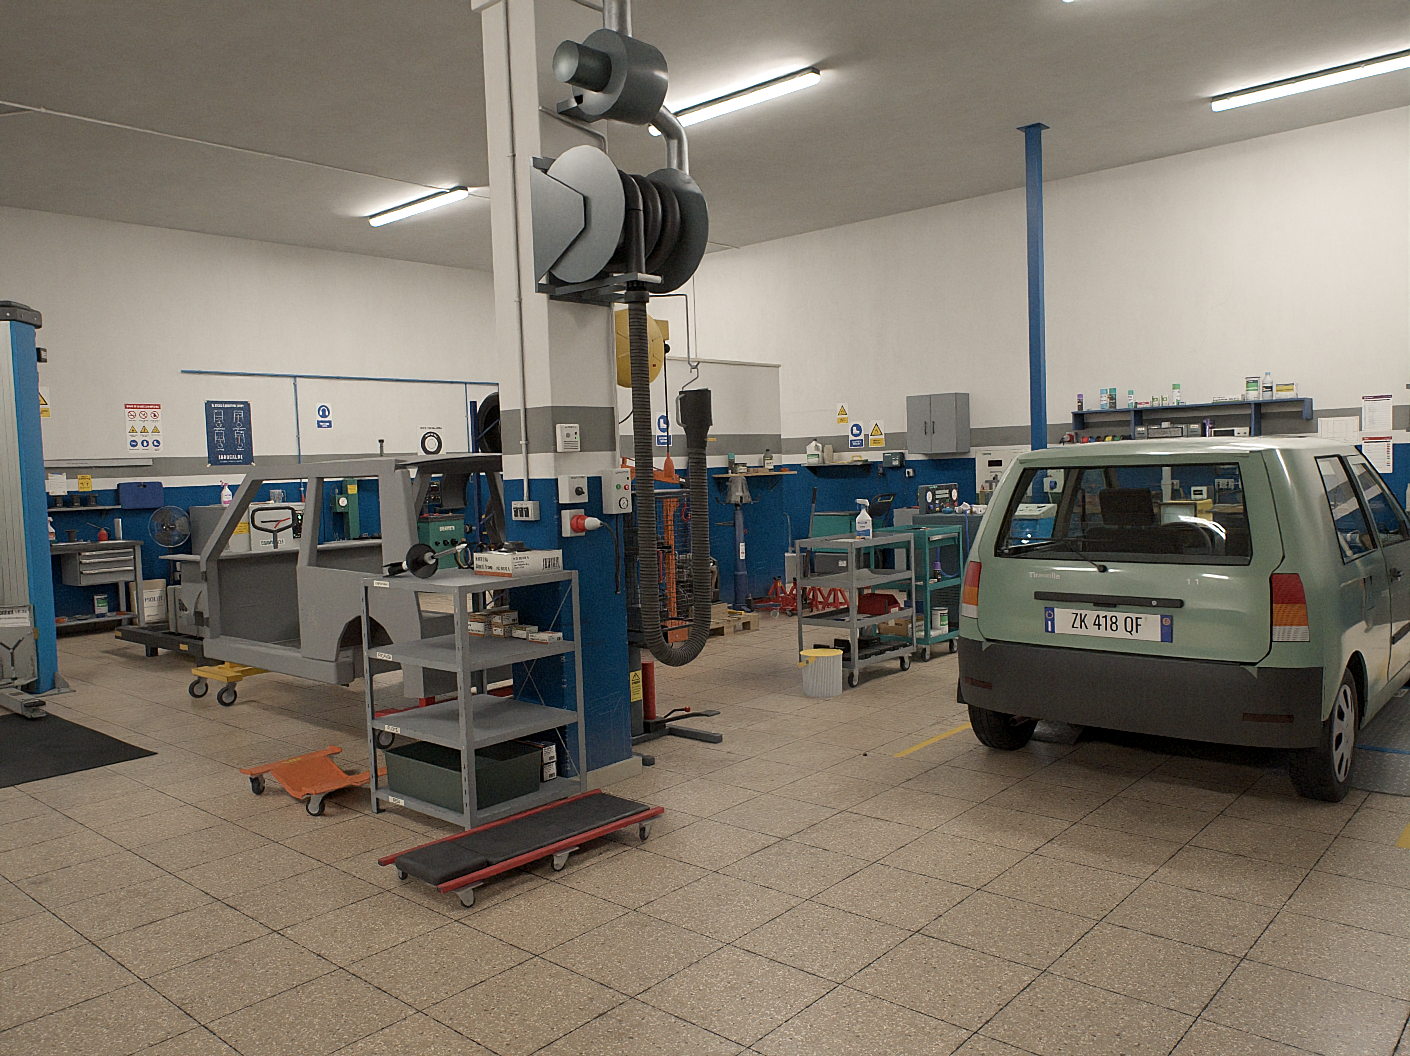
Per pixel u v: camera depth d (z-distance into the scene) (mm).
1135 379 10047
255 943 3283
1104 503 5471
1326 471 9042
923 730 5539
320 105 7592
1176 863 3650
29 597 7277
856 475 12191
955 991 2834
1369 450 8824
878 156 9390
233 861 3997
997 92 7836
